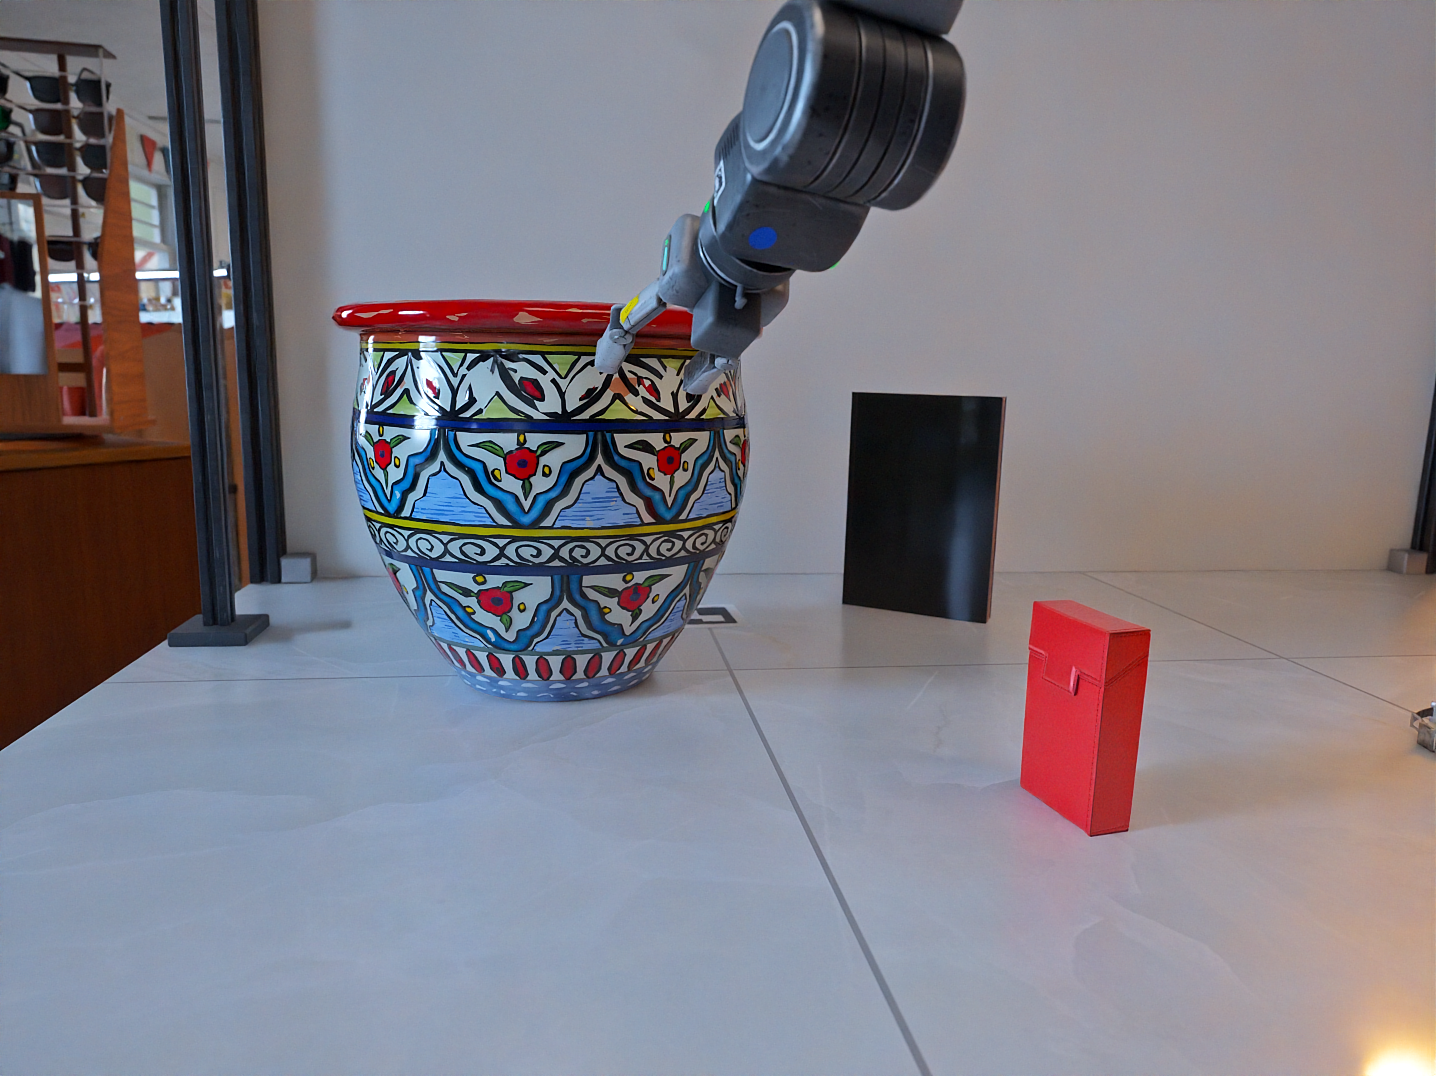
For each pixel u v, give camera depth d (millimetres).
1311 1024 353
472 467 572
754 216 353
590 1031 341
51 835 469
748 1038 339
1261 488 1163
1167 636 874
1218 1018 355
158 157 4788
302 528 1018
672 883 439
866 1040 339
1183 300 1108
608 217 1006
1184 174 1083
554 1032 340
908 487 917
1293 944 403
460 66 962
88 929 394
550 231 1001
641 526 601
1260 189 1098
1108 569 1153
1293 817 519
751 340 409
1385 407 1167
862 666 765
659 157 1003
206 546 781
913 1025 348
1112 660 477
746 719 644
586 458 574
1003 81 1037
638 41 981
